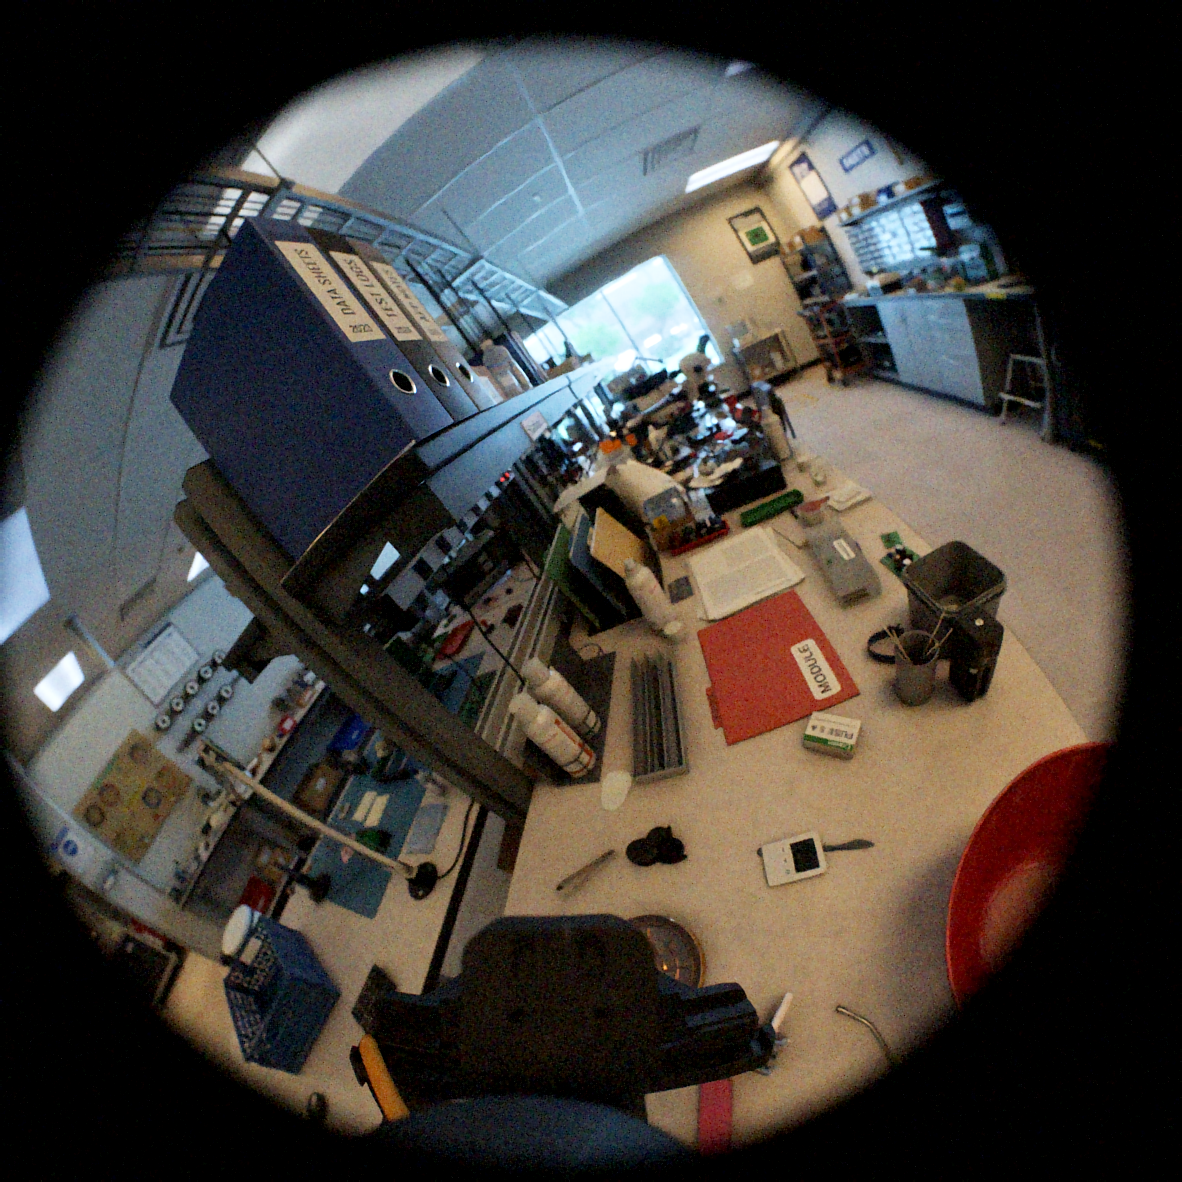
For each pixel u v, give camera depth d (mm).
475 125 917
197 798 1935
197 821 1860
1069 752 145
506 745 742
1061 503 871
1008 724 283
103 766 1413
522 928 74
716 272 3748
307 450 348
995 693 319
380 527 382
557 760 665
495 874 1511
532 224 2255
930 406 2008
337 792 2599
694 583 932
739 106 1212
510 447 532
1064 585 736
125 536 1771
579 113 1062
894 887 270
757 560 843
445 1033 100
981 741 301
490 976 66
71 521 1103
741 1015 91
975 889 189
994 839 191
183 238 590
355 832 943
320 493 381
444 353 439
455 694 1238
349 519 363
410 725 610
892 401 2394
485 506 897
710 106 1189
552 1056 53
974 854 187
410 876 618
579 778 686
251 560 442
